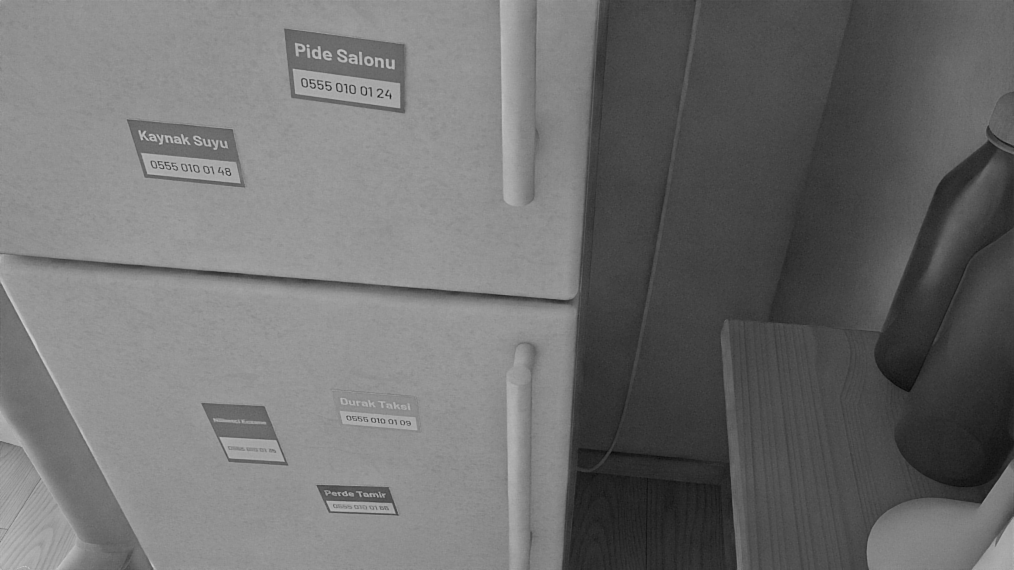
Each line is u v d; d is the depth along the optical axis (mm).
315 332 807
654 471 1888
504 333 776
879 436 592
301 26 601
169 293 798
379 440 905
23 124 690
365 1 583
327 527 1032
